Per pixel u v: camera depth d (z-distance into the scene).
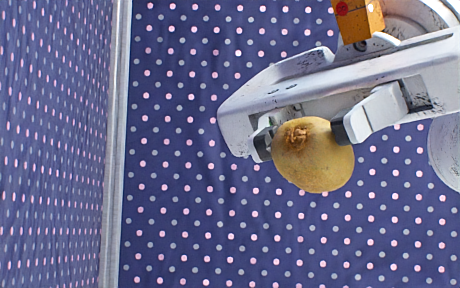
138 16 1.823
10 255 1.221
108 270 1.764
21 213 1.261
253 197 1.783
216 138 1.796
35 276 1.339
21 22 1.232
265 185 1.783
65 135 1.475
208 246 1.780
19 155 1.242
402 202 1.766
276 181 1.783
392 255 1.759
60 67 1.432
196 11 1.818
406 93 0.603
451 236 1.756
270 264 1.771
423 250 1.757
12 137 1.210
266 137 0.612
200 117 1.801
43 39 1.336
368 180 1.773
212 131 1.797
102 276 1.757
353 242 1.765
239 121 0.676
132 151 1.803
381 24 0.673
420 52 0.608
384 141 1.777
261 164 1.787
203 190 1.789
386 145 1.777
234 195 1.785
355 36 0.668
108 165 1.773
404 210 1.765
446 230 1.758
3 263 1.194
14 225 1.233
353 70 0.636
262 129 0.626
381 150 1.776
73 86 1.515
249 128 0.674
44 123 1.355
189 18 1.817
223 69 1.806
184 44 1.814
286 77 0.708
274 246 1.773
